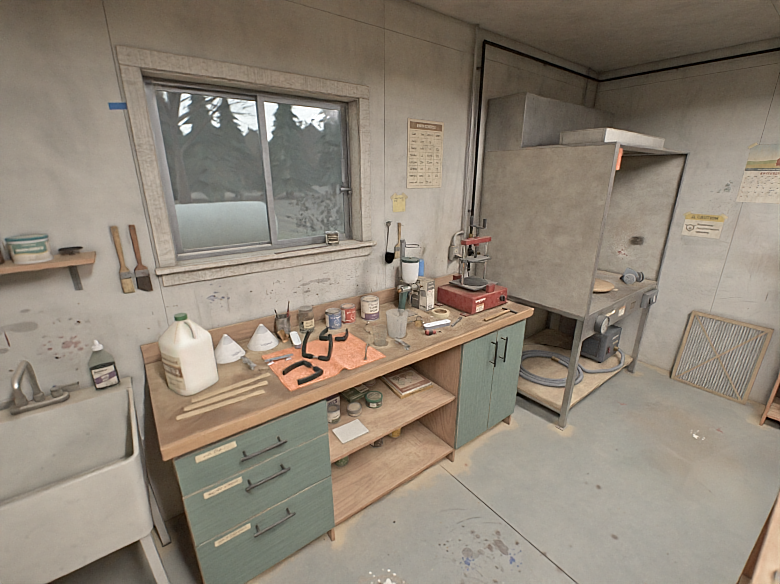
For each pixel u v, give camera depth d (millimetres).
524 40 2447
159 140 1504
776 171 2443
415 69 2033
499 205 2528
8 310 1262
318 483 1538
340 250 2021
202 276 1617
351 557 1643
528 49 2559
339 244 2023
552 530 1765
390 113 2007
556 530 1765
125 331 1499
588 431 2456
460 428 2115
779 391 2636
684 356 3012
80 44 1204
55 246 1297
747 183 2571
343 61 1771
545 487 2013
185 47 1380
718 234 2756
